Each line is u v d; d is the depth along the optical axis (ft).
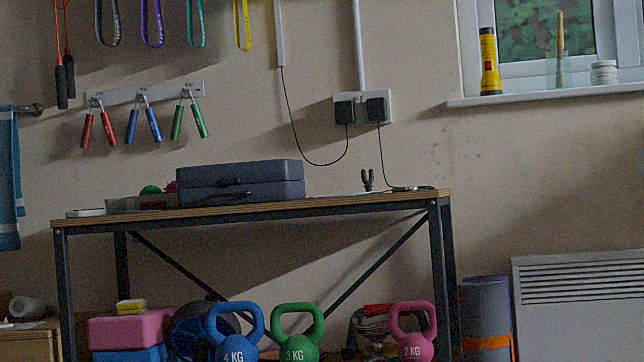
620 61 9.420
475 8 9.638
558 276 8.750
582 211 9.033
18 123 9.903
